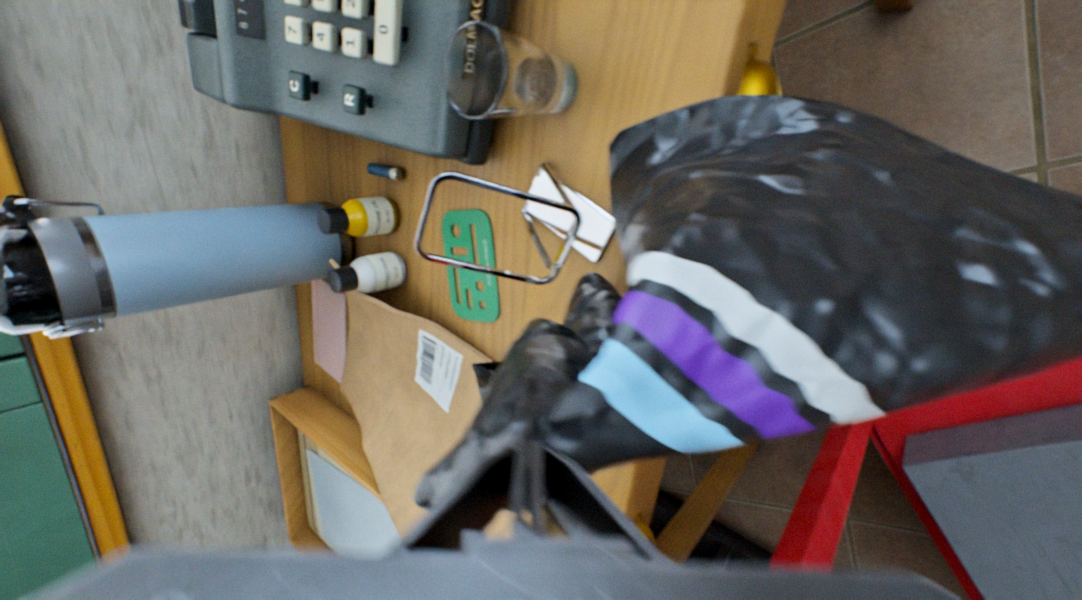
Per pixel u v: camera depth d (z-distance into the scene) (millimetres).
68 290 336
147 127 471
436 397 466
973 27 699
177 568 58
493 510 125
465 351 414
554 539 67
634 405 130
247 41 323
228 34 319
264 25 321
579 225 270
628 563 60
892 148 208
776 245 155
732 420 139
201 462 616
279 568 58
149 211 493
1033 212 198
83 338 485
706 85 251
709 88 250
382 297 494
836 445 625
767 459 1036
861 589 58
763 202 170
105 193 463
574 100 302
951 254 169
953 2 705
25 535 476
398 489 475
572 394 128
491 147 354
